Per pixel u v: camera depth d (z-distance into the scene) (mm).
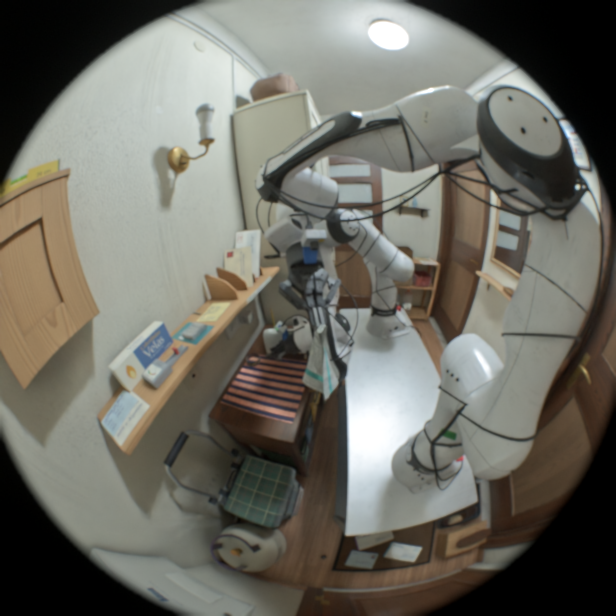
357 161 1574
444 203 1495
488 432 112
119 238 279
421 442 268
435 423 242
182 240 487
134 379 294
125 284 317
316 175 314
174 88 199
